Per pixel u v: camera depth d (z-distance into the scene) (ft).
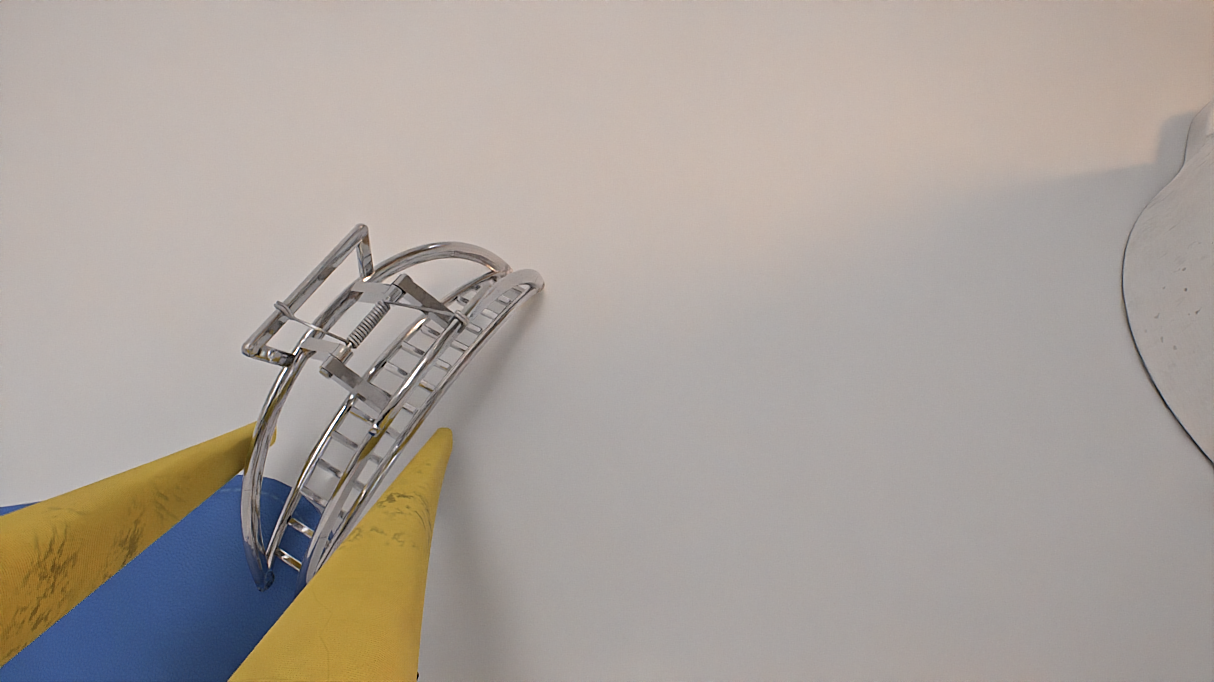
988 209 0.722
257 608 0.550
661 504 0.588
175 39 0.955
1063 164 0.747
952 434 0.602
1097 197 0.722
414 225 0.757
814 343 0.655
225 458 0.496
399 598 0.289
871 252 0.703
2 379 0.690
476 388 0.653
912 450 0.597
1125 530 0.552
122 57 0.943
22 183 0.831
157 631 0.545
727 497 0.587
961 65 0.833
